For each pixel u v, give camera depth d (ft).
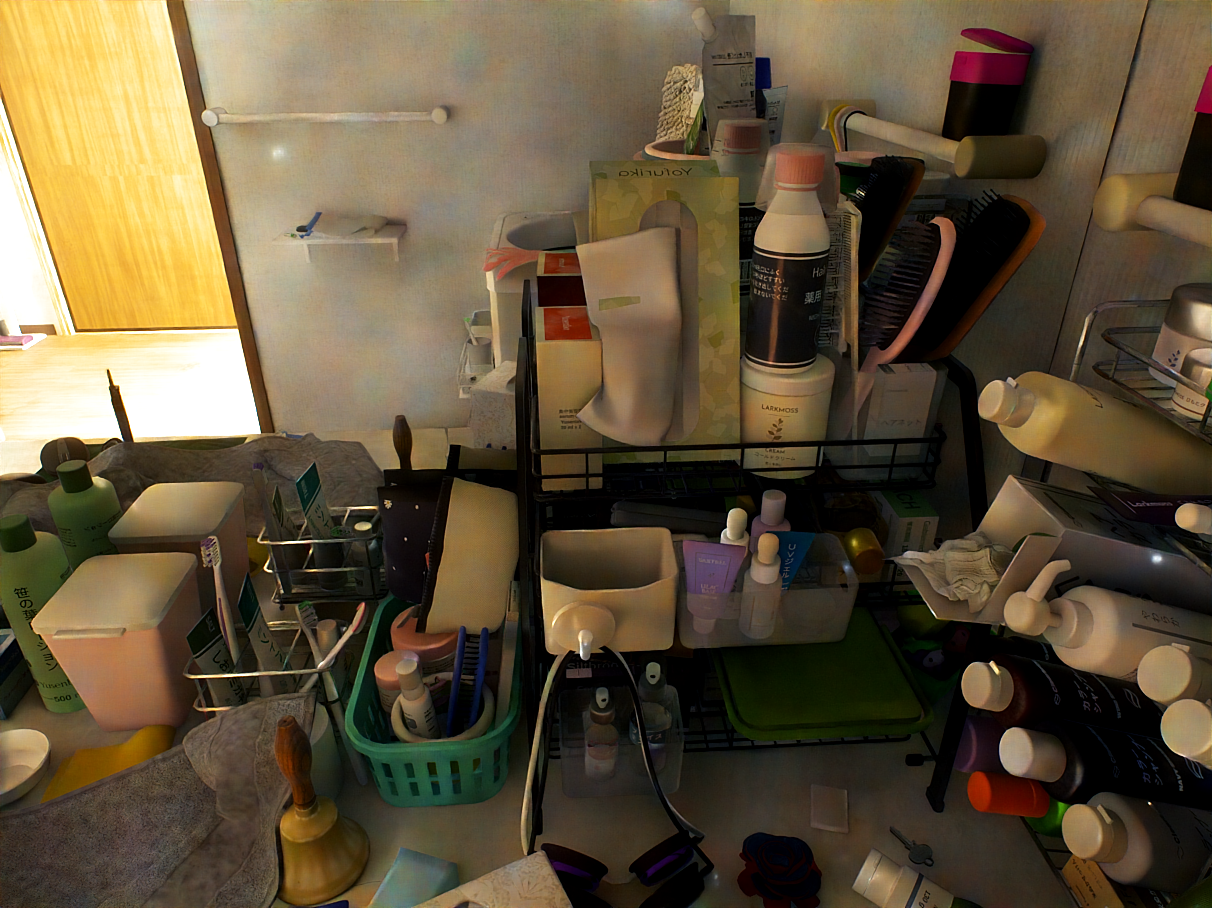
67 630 2.392
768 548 1.903
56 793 2.391
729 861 2.235
